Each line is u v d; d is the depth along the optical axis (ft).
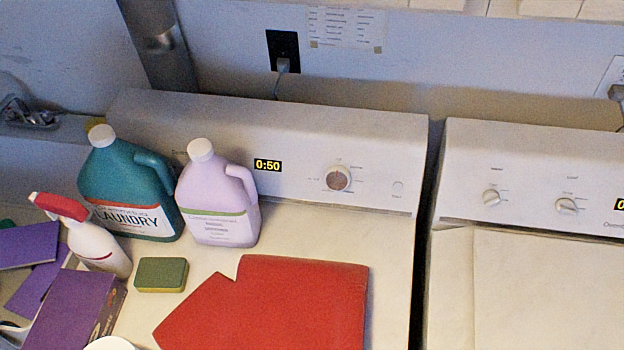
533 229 3.360
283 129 3.360
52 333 2.885
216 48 3.731
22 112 4.515
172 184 3.158
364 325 3.034
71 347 2.828
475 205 3.340
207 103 3.540
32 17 3.805
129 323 3.154
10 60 4.234
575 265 3.171
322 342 2.958
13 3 3.727
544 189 3.202
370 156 3.314
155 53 3.415
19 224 5.174
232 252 3.425
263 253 3.409
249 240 3.343
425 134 3.270
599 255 3.205
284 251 3.411
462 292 3.174
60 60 4.128
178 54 3.522
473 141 3.215
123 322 3.159
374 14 3.260
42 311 2.969
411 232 3.454
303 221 3.549
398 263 3.316
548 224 3.308
